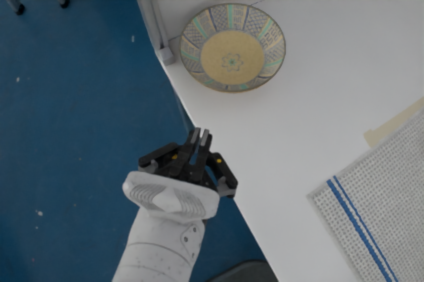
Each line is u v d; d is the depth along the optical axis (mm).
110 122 1538
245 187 658
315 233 624
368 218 624
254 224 635
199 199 311
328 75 729
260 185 658
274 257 613
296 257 611
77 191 1440
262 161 673
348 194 642
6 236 1373
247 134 692
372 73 728
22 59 1682
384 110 698
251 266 1041
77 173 1466
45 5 1802
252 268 1039
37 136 1531
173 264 304
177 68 746
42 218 1402
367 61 738
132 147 1496
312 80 726
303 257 610
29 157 1498
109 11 1749
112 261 1339
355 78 725
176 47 764
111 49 1666
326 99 711
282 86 724
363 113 698
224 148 685
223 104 715
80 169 1472
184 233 329
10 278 1305
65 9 1777
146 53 1648
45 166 1481
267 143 685
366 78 724
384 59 740
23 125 1553
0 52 1713
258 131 693
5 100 1605
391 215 622
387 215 623
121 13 1739
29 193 1441
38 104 1586
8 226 1390
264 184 659
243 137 690
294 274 600
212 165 451
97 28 1715
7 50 1713
